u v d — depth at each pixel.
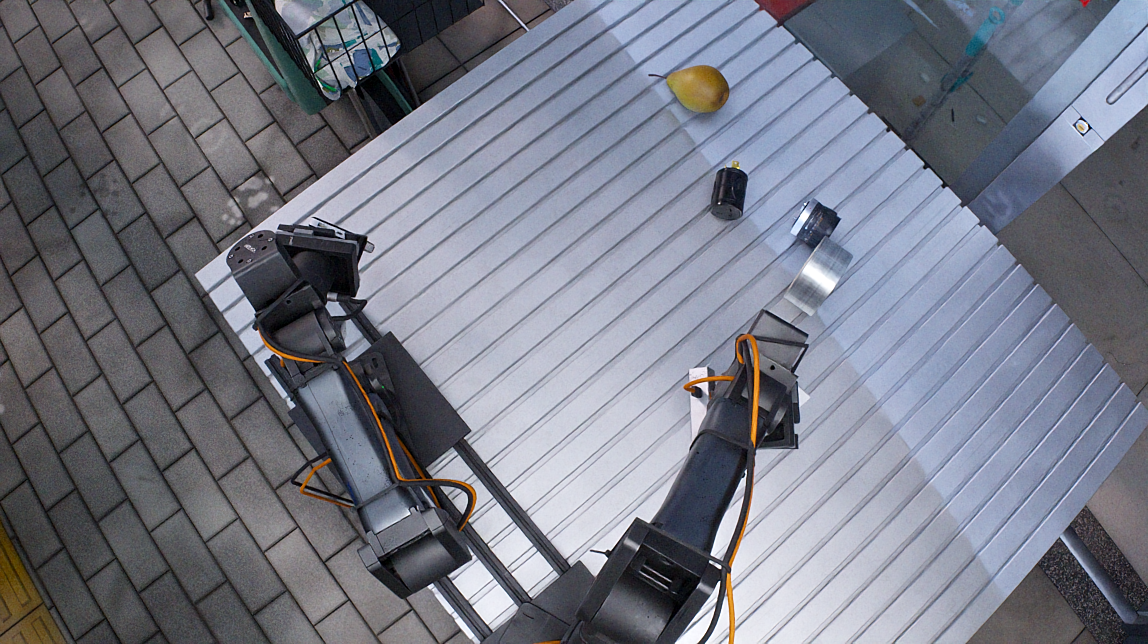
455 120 1.310
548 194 1.282
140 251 2.018
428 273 1.237
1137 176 2.123
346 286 1.006
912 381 1.200
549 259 1.245
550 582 1.116
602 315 1.222
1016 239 2.058
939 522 1.141
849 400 1.191
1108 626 1.778
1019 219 2.074
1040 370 1.206
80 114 2.136
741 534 0.701
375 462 0.809
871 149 1.307
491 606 1.105
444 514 0.853
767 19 1.374
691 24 1.367
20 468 1.857
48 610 1.768
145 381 1.924
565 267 1.242
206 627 1.769
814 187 1.285
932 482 1.158
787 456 1.167
